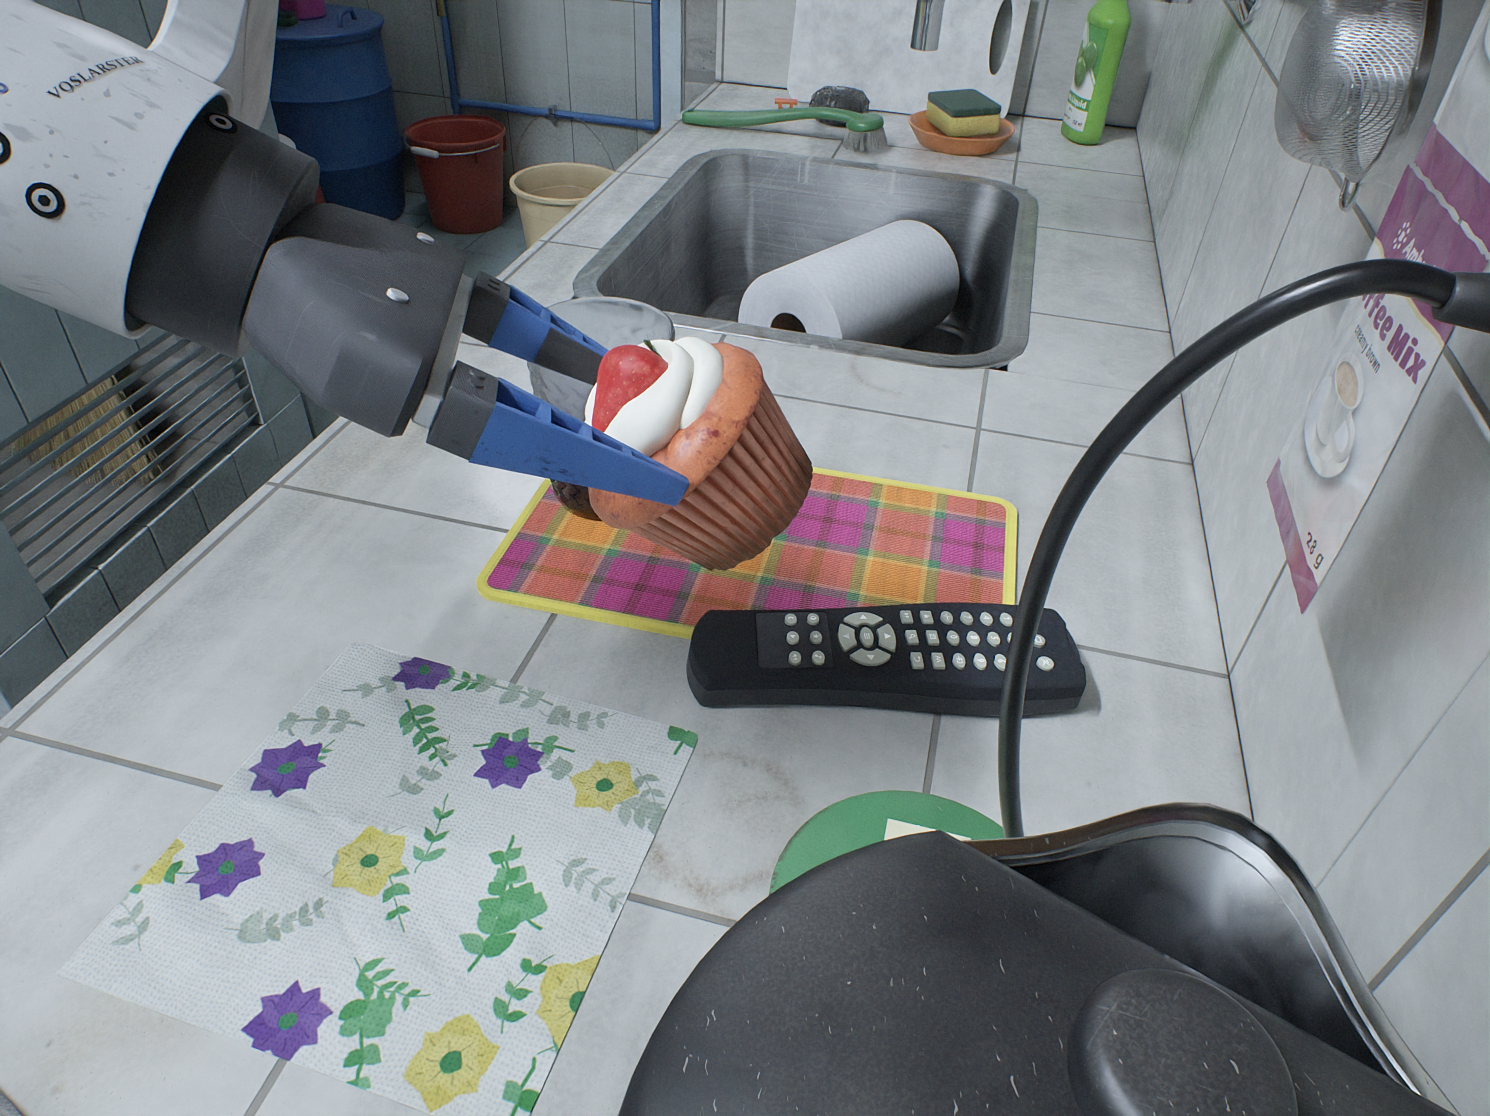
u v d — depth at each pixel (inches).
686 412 12.16
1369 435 10.46
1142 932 7.04
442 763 17.17
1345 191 15.39
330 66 103.22
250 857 15.60
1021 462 25.31
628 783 17.00
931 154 44.54
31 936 14.49
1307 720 15.55
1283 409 19.49
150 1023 13.59
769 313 37.74
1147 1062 4.27
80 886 15.14
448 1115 12.81
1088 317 32.08
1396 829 12.33
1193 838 6.75
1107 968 5.49
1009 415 27.10
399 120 120.08
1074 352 30.14
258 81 12.31
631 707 18.38
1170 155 37.70
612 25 107.14
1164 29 45.83
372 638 19.50
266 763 17.02
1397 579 13.57
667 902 15.32
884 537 22.43
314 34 100.91
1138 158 45.29
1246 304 23.51
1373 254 11.40
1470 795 10.96
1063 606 21.06
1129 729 18.44
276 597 20.30
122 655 18.88
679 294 41.42
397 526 22.27
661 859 15.90
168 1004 13.77
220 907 14.93
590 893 15.35
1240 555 20.33
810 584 21.07
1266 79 25.78
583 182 106.29
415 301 10.74
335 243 10.94
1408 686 12.72
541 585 20.70
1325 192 19.56
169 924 14.68
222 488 67.24
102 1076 13.04
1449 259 9.53
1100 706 18.87
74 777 16.68
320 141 106.93
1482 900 10.39
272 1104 12.86
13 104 9.26
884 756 17.72
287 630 19.58
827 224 44.15
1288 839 15.38
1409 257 10.37
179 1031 13.53
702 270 44.13
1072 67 48.04
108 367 56.05
